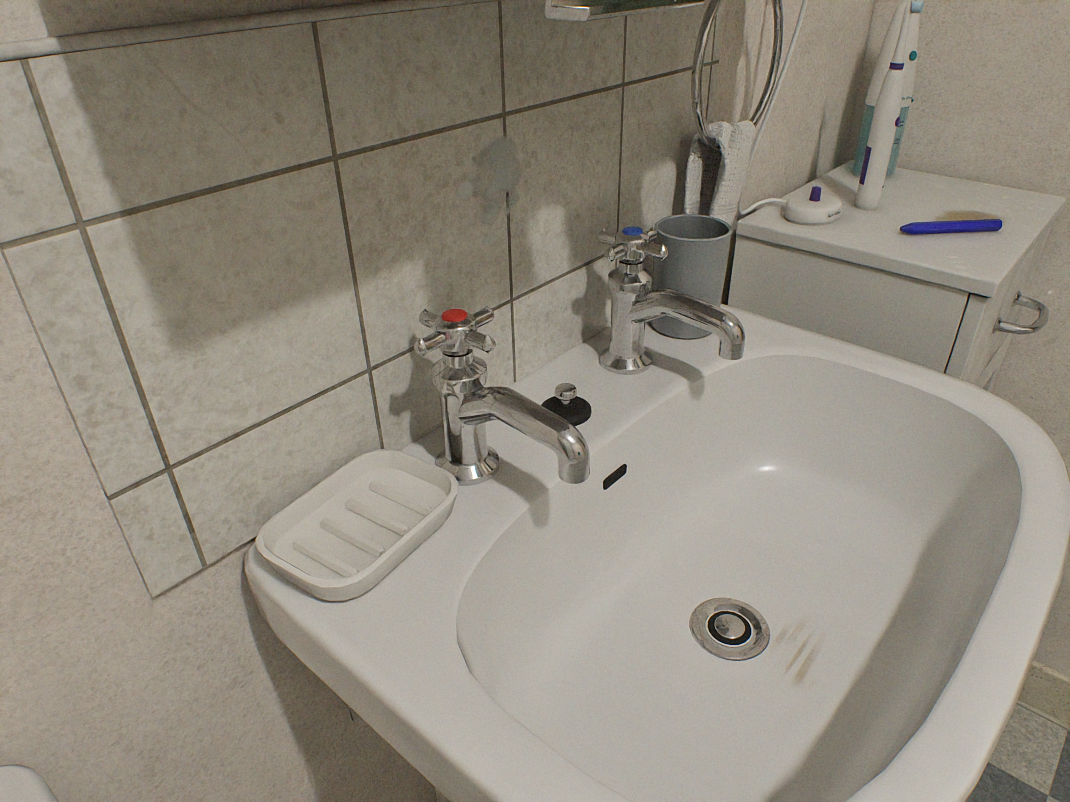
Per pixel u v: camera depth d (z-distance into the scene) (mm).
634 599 631
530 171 592
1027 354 1071
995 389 1123
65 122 338
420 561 486
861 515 702
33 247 346
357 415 542
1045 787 1172
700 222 736
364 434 554
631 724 533
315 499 514
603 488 615
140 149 367
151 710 501
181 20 366
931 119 1026
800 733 523
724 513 719
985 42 946
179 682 511
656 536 684
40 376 375
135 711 491
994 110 971
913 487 680
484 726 384
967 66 970
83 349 380
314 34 415
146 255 388
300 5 410
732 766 504
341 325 502
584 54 591
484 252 584
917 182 1003
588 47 592
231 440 468
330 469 541
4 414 368
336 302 492
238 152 406
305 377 495
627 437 622
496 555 511
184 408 435
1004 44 933
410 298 542
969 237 826
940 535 649
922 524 668
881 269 793
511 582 539
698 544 687
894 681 548
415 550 495
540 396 654
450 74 497
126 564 449
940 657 523
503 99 542
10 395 367
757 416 742
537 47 549
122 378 401
